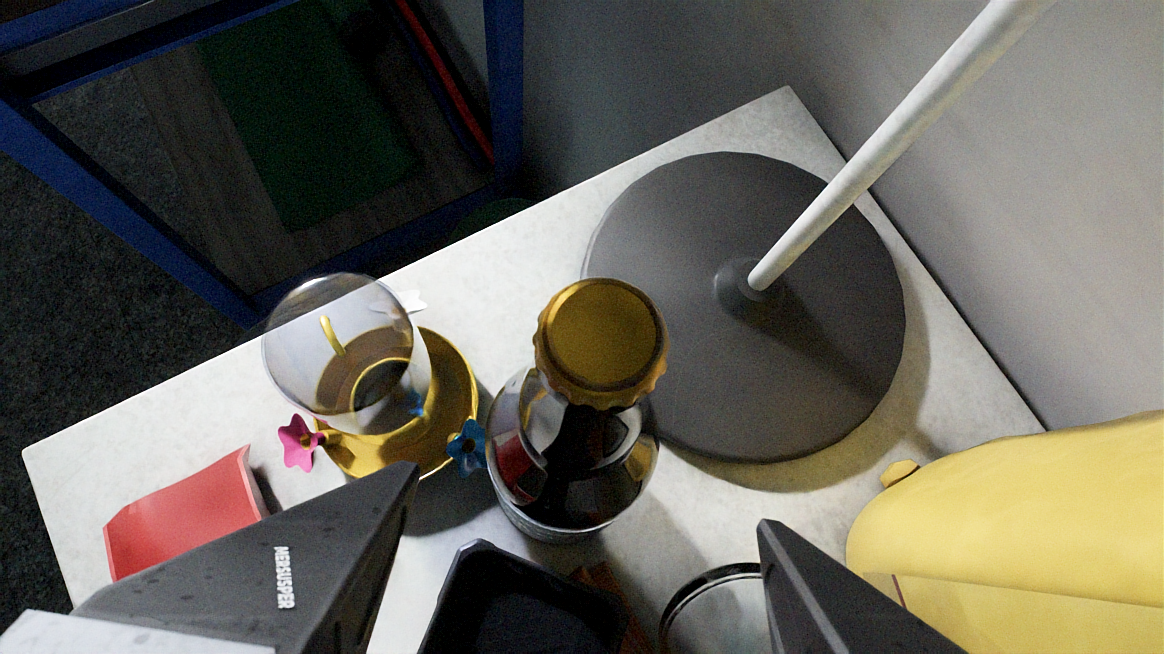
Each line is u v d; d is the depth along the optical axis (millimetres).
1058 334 375
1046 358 390
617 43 686
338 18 1159
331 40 1193
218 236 1098
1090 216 328
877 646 90
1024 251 370
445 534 355
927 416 386
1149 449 217
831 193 269
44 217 1305
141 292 1271
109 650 59
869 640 91
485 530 356
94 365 1228
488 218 1060
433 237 1139
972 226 394
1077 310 358
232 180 1128
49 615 61
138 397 368
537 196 1256
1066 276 354
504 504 280
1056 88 314
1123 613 190
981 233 390
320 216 1113
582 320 151
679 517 363
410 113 1182
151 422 364
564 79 862
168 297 1271
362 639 99
